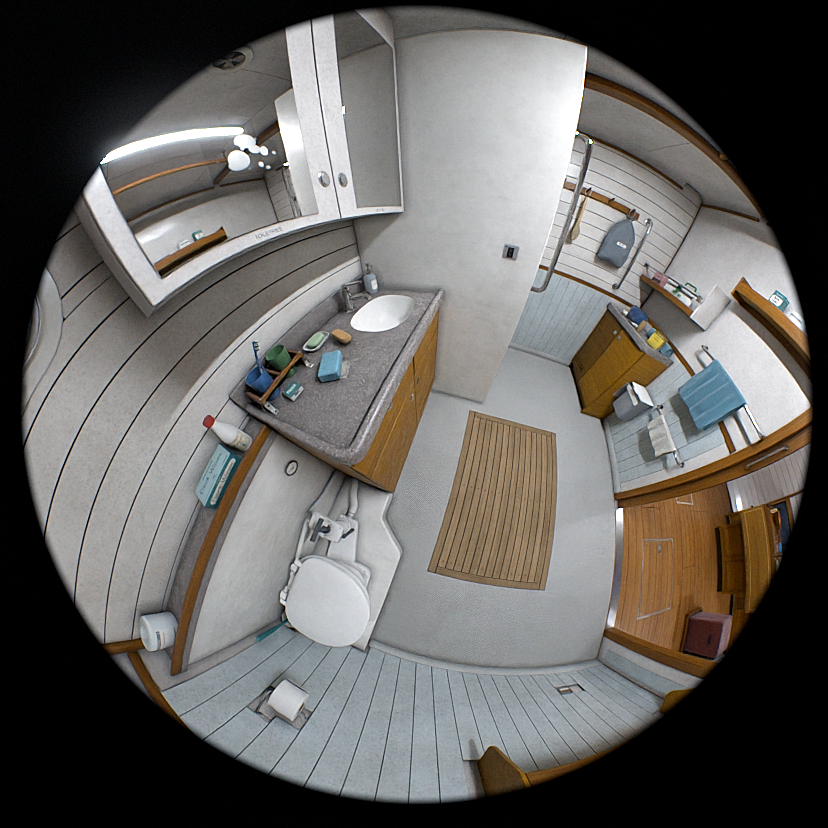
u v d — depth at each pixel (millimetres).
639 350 722
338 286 717
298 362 553
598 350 1185
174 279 90
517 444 1248
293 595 418
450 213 502
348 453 365
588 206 563
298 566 498
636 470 786
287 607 385
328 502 878
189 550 217
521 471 1132
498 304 773
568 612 539
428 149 307
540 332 1579
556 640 444
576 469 1091
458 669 416
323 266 585
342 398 472
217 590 223
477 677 355
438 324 998
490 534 921
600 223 605
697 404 369
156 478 183
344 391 486
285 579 537
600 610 474
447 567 828
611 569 620
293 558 602
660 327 673
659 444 607
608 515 847
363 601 441
